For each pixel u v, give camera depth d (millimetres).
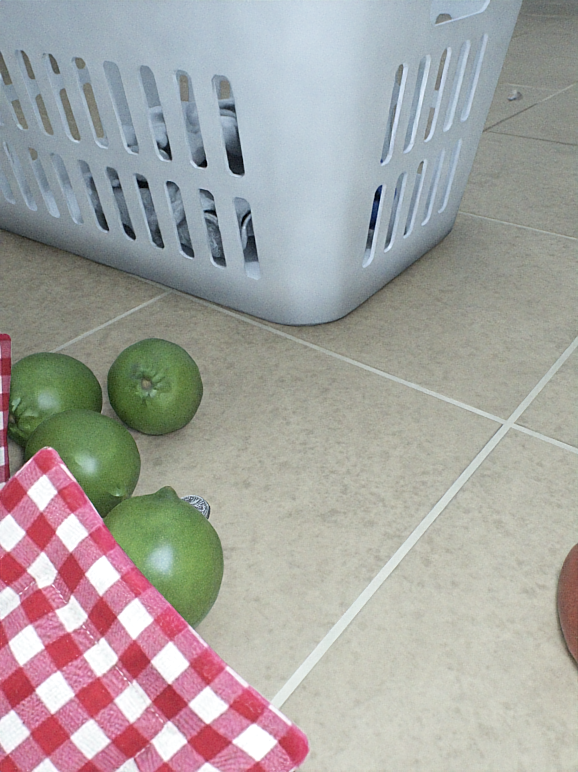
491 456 425
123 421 424
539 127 1047
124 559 241
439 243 696
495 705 293
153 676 229
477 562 356
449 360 516
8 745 220
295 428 452
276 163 457
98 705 225
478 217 751
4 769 219
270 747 219
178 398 412
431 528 377
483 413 462
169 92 474
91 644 235
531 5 2312
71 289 631
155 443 443
